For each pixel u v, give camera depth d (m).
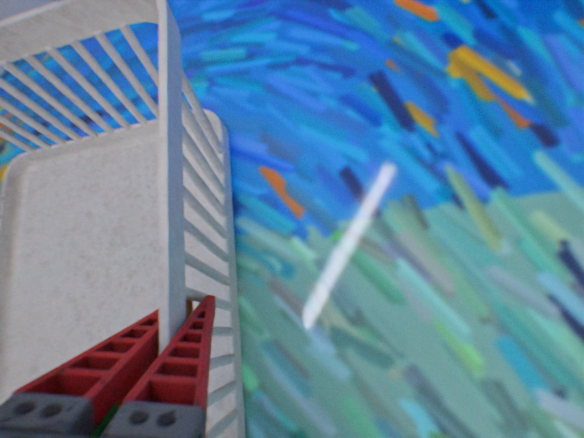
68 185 0.313
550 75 0.242
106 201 0.299
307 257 0.252
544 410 0.200
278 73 0.293
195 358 0.137
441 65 0.262
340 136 0.267
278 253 0.257
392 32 0.278
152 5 0.199
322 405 0.227
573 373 0.201
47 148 0.306
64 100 0.342
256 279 0.256
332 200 0.257
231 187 0.272
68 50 0.357
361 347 0.230
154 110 0.276
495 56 0.254
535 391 0.203
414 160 0.250
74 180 0.312
